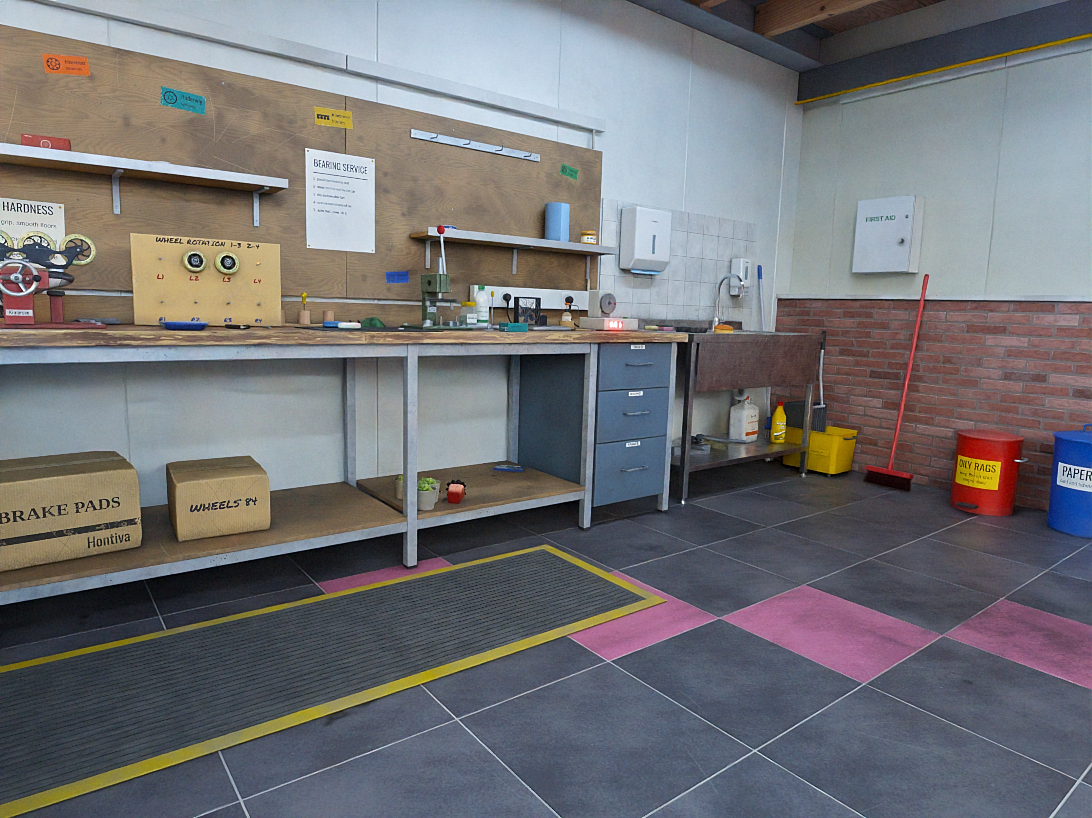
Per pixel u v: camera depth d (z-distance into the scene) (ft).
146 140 7.988
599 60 11.990
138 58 7.827
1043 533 10.733
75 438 8.015
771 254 15.721
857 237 14.421
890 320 14.006
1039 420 11.999
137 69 7.836
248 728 5.193
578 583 8.209
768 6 13.534
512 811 4.443
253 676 5.927
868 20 14.265
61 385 7.863
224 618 6.999
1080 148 11.641
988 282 12.937
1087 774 4.918
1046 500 11.989
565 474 10.733
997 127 12.633
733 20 13.449
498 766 4.885
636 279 13.178
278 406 9.415
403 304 10.264
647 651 6.637
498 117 10.915
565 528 10.343
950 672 6.366
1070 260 11.873
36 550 6.443
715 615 7.482
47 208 7.496
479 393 11.384
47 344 5.879
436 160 10.279
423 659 6.324
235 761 4.831
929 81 13.405
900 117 14.027
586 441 10.079
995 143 12.679
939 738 5.338
